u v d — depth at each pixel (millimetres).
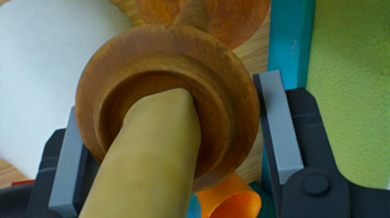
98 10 557
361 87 622
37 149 487
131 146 100
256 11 251
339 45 632
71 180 127
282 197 119
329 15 629
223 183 680
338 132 690
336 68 651
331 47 646
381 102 601
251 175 868
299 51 671
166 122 109
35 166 493
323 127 131
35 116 489
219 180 136
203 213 674
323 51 662
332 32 635
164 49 122
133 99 125
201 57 123
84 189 127
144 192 87
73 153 135
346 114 663
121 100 125
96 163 139
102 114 124
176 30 123
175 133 107
